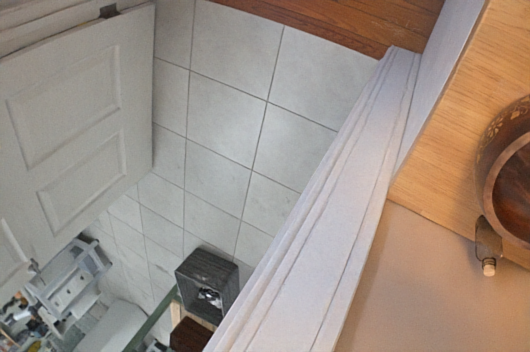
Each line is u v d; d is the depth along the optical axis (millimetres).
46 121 1149
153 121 1848
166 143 1903
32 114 1071
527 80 327
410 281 420
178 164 1962
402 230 483
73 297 3898
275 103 1423
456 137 412
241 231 2057
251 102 1476
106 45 1245
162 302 2667
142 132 1799
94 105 1358
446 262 452
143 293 3631
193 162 1890
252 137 1590
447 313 391
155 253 2825
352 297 369
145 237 2735
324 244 422
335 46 1162
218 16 1296
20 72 941
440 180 459
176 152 1908
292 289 370
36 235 1351
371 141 606
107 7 1192
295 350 318
